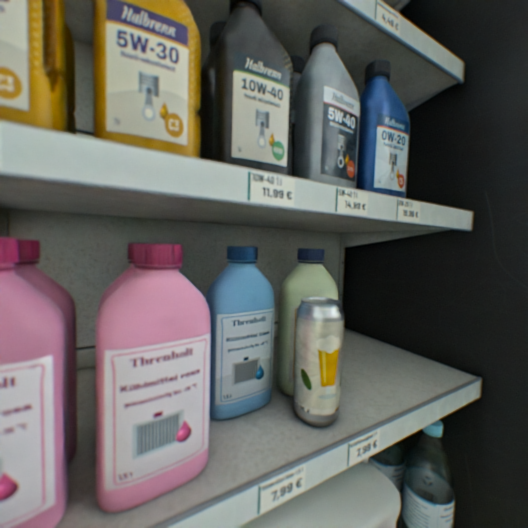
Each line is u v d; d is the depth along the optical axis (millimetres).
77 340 500
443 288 593
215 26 377
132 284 242
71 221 483
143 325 236
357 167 454
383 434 370
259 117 319
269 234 691
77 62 472
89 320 507
